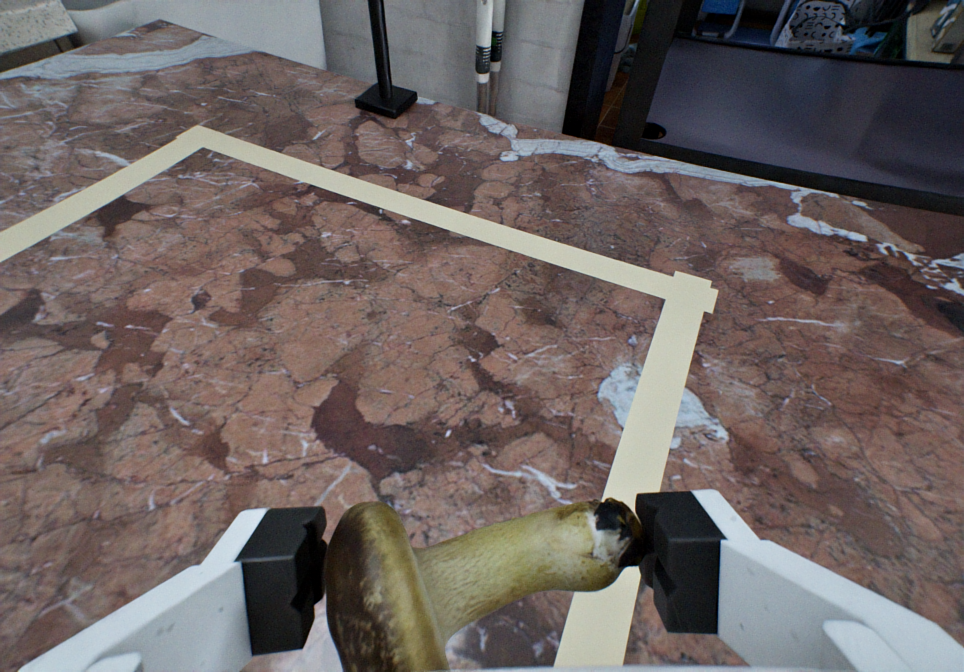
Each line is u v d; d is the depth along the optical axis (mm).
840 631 72
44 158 594
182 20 960
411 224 554
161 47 783
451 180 610
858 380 440
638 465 381
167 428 388
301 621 94
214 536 340
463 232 548
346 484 363
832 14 2431
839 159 1062
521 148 661
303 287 486
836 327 477
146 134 638
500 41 1175
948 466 394
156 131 644
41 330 443
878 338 471
